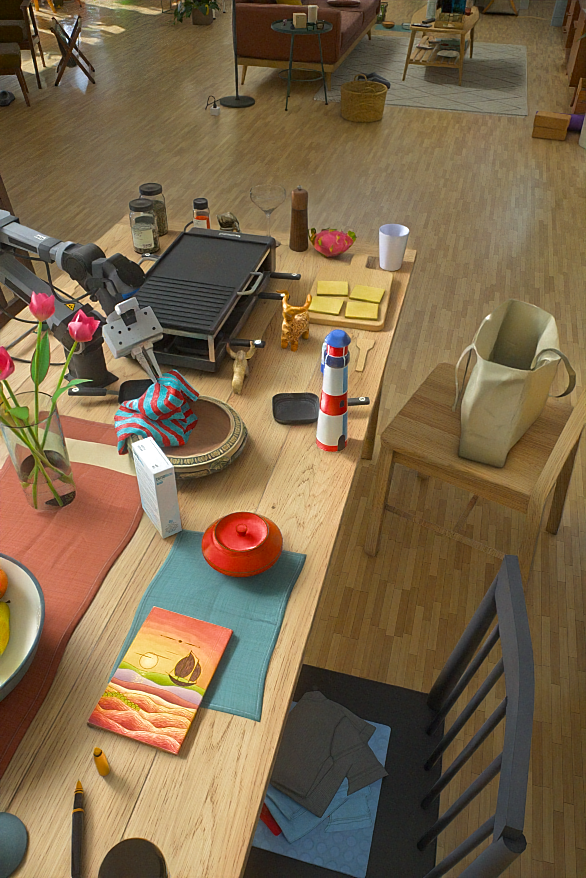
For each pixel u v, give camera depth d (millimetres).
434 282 3406
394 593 2022
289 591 1116
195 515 1238
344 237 1937
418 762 1201
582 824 1559
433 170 4518
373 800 1150
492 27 7783
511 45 7119
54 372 1554
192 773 901
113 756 917
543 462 1774
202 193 4190
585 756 1673
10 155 4625
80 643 1042
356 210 4033
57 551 1172
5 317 2073
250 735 940
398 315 1753
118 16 7975
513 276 3462
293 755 1176
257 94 5740
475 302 3267
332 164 4575
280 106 5503
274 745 930
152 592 1111
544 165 4610
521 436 1720
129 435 1297
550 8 8650
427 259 3586
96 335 1449
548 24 7940
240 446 1311
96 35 7253
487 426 1704
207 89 5830
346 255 1994
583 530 2213
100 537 1195
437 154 4740
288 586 1123
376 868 1078
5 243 1384
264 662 1021
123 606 1092
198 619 1075
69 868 818
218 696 980
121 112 5340
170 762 912
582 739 1704
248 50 5708
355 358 1609
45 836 844
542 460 1780
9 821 847
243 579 1133
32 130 5004
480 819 1564
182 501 1263
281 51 5645
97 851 832
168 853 831
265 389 1516
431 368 2865
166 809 868
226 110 5409
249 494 1278
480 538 2182
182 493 1278
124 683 981
